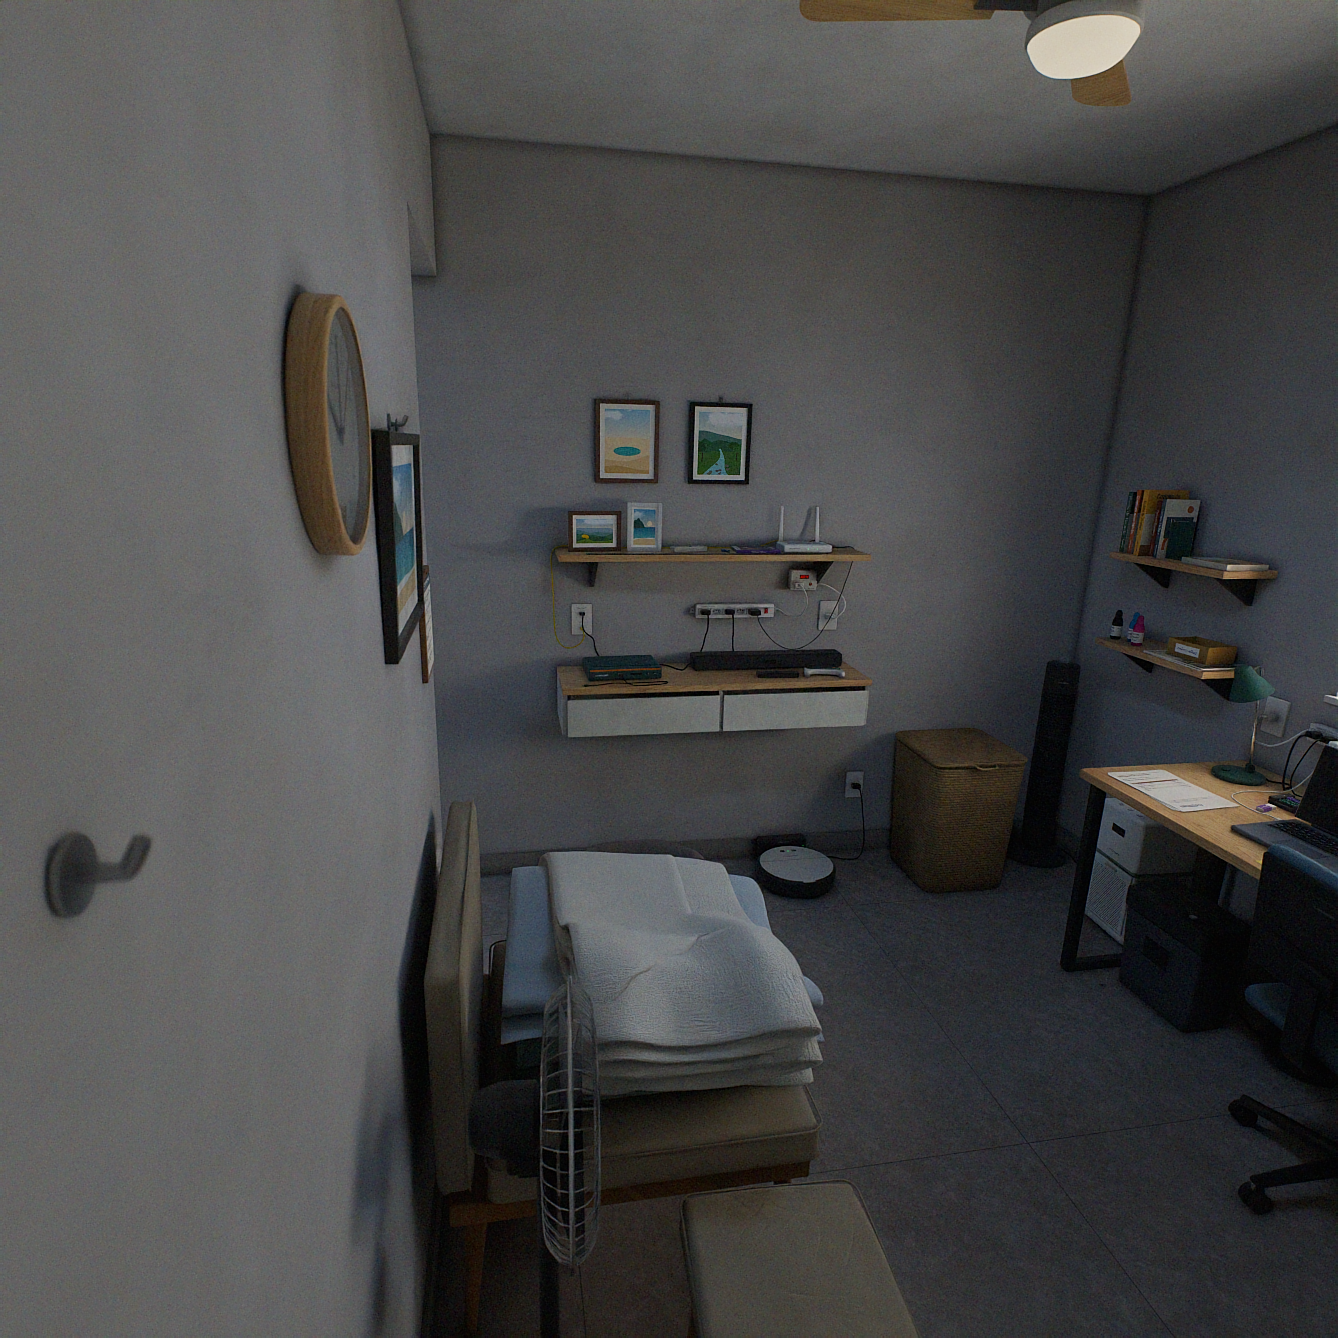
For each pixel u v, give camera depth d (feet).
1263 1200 6.553
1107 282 10.858
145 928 1.537
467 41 6.962
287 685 2.571
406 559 5.391
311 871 2.804
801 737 11.861
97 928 1.361
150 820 1.571
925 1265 6.113
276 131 2.638
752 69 7.358
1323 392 8.480
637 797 11.654
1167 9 6.227
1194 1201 6.690
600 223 9.588
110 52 1.501
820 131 8.749
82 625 1.342
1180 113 8.093
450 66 7.430
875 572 11.378
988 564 11.652
